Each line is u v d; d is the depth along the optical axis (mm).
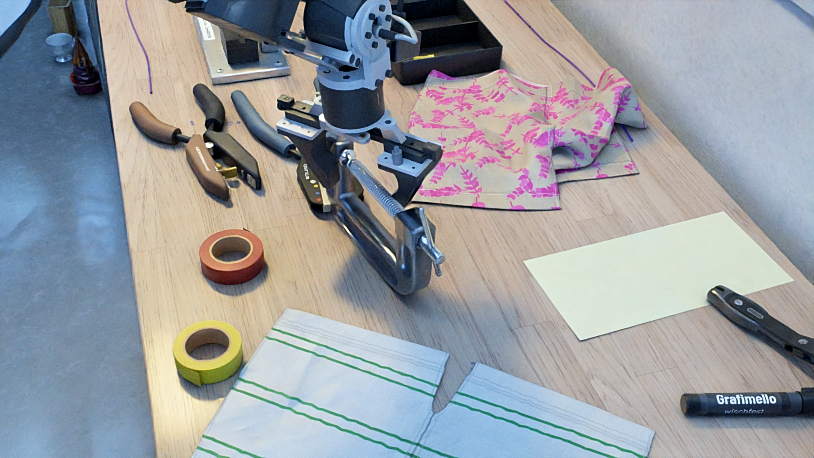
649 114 1143
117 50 1223
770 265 935
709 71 1072
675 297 896
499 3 1359
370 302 879
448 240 951
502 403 787
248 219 967
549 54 1249
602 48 1307
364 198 1000
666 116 1177
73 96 2741
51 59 2898
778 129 973
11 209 2337
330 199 960
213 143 1040
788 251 991
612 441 761
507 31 1295
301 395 787
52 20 2942
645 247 951
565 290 899
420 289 894
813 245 952
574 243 953
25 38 2992
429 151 806
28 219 2310
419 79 1178
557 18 1328
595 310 879
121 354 1980
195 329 819
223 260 918
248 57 1183
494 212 988
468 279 907
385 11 758
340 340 837
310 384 797
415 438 758
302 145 886
